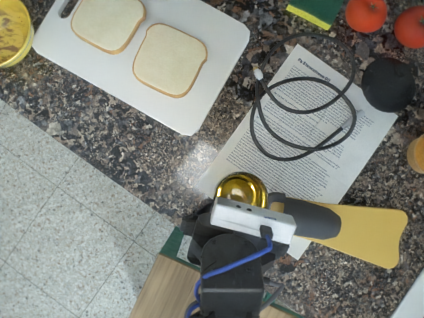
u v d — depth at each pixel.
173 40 0.565
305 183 0.582
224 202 0.381
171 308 0.731
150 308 0.731
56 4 0.579
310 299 0.578
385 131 0.584
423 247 0.580
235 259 0.355
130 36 0.566
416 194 0.582
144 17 0.568
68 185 1.482
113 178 0.583
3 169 1.484
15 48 0.582
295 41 0.589
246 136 0.584
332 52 0.589
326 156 0.583
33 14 0.591
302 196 0.582
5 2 0.553
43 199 1.481
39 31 0.578
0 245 1.476
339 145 0.584
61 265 1.474
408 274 0.579
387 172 0.583
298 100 0.586
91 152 0.584
